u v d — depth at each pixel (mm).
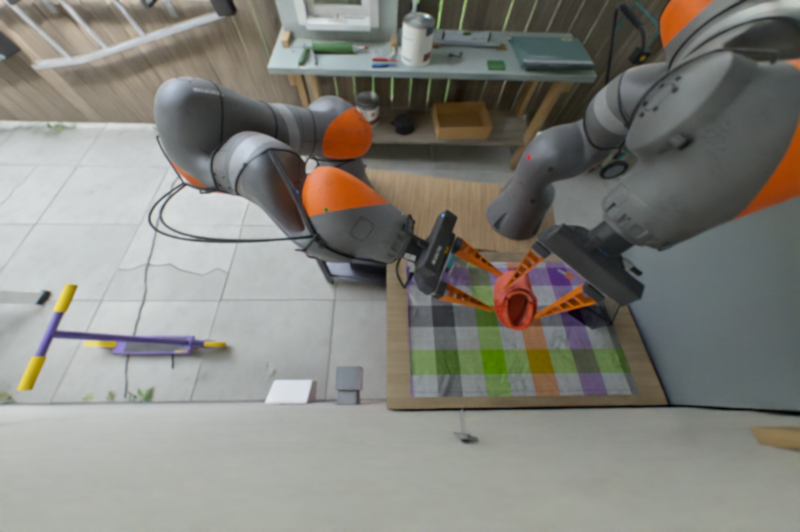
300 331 1620
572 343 753
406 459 218
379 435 327
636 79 572
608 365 729
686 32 399
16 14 1659
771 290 531
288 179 448
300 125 705
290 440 310
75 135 2312
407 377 701
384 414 619
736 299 584
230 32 1754
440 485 173
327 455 228
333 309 1689
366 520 117
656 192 293
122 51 1845
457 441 301
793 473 186
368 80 2036
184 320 1628
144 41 1680
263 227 1947
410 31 1388
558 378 710
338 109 790
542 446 282
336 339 1605
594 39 1812
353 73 1522
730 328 594
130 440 315
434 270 413
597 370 722
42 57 1873
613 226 344
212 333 1599
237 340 1585
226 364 1524
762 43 291
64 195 2021
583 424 419
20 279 1713
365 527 112
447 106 2113
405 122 2008
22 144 2245
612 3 1642
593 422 431
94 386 1453
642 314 798
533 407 753
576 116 2326
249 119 596
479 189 1252
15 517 121
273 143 487
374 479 182
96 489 171
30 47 1822
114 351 1479
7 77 1989
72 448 288
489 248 1108
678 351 700
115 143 2283
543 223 1175
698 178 263
